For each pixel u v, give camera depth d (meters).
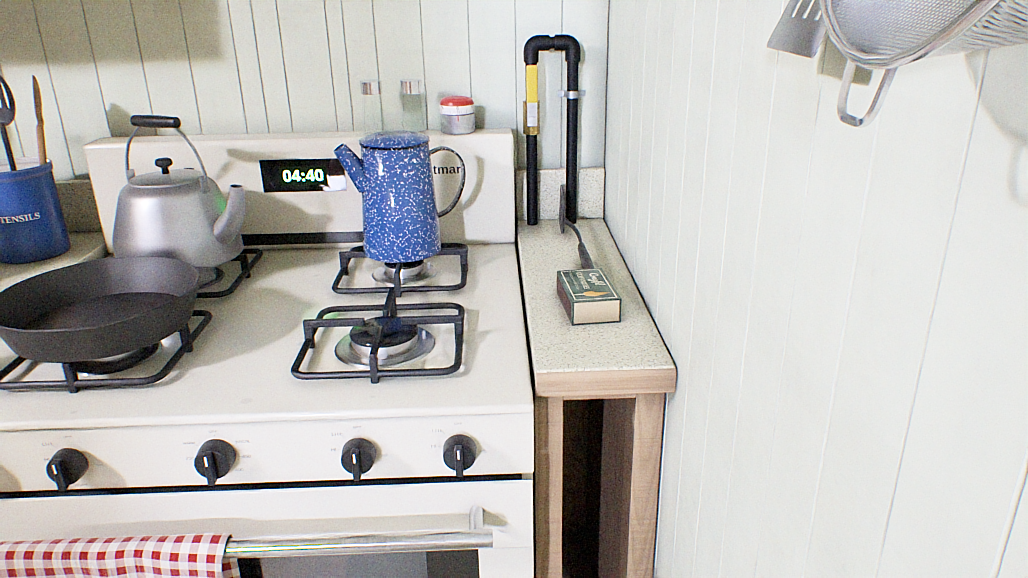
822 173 0.509
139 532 0.932
